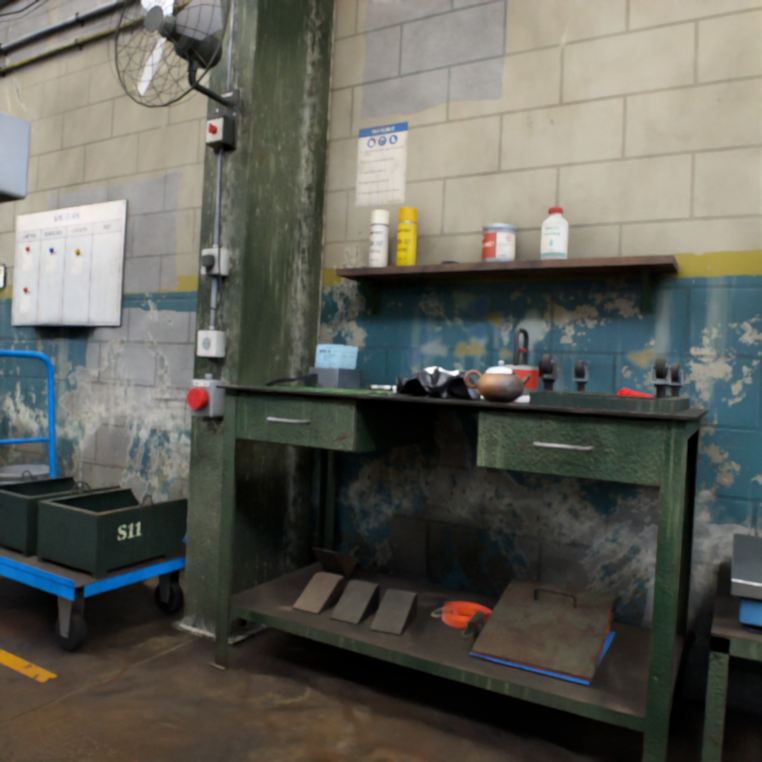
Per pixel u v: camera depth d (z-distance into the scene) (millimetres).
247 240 2255
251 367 2303
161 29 1841
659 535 1339
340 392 1754
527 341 2021
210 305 2167
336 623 1803
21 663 1861
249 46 2109
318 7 2516
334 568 2180
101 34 3137
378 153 2382
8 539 2160
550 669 1532
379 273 2186
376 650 1666
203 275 2185
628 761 1518
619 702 1411
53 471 2735
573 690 1462
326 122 2485
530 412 1483
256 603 1926
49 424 2742
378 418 1813
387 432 1863
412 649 1653
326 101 2487
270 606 1908
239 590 2294
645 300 1891
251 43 2105
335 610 1849
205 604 2154
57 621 1991
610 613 1800
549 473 1456
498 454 1516
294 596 2004
